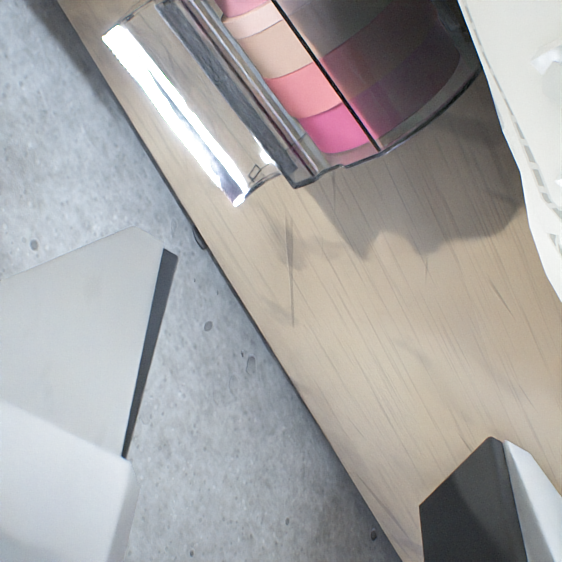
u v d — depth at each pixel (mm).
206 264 332
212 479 328
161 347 313
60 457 57
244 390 344
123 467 59
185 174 305
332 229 295
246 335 347
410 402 336
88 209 292
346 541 389
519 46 117
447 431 338
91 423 66
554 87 113
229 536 333
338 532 385
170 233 319
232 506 335
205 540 323
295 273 315
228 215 309
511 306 287
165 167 306
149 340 84
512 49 118
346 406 352
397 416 344
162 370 312
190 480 319
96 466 58
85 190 291
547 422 314
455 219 273
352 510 394
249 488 343
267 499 351
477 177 261
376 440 358
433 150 260
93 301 79
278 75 208
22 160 273
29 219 274
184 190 310
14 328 70
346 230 293
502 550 94
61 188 284
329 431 366
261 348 353
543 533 94
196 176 303
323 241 300
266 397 354
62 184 284
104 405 69
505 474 102
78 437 58
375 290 305
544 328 288
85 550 53
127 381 73
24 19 277
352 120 208
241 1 200
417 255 288
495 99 126
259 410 350
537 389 306
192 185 307
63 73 287
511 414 319
